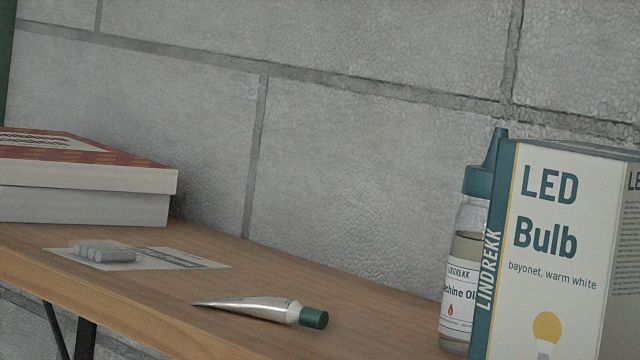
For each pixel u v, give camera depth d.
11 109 1.323
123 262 0.894
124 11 1.187
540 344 0.652
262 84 1.047
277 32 1.036
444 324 0.760
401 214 0.933
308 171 1.004
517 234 0.660
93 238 0.971
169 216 1.114
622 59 0.805
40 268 0.864
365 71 0.964
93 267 0.870
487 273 0.670
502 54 0.872
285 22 1.029
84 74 1.230
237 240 1.041
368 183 0.958
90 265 0.873
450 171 0.901
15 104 1.318
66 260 0.881
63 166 1.001
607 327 0.637
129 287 0.824
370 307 0.858
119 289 0.815
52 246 0.921
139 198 1.042
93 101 1.218
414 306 0.879
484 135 0.881
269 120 1.039
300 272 0.944
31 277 0.872
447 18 0.908
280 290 0.874
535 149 0.655
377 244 0.949
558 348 0.646
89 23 1.227
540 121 0.848
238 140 1.065
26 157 0.998
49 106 1.272
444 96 0.908
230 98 1.075
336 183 0.982
